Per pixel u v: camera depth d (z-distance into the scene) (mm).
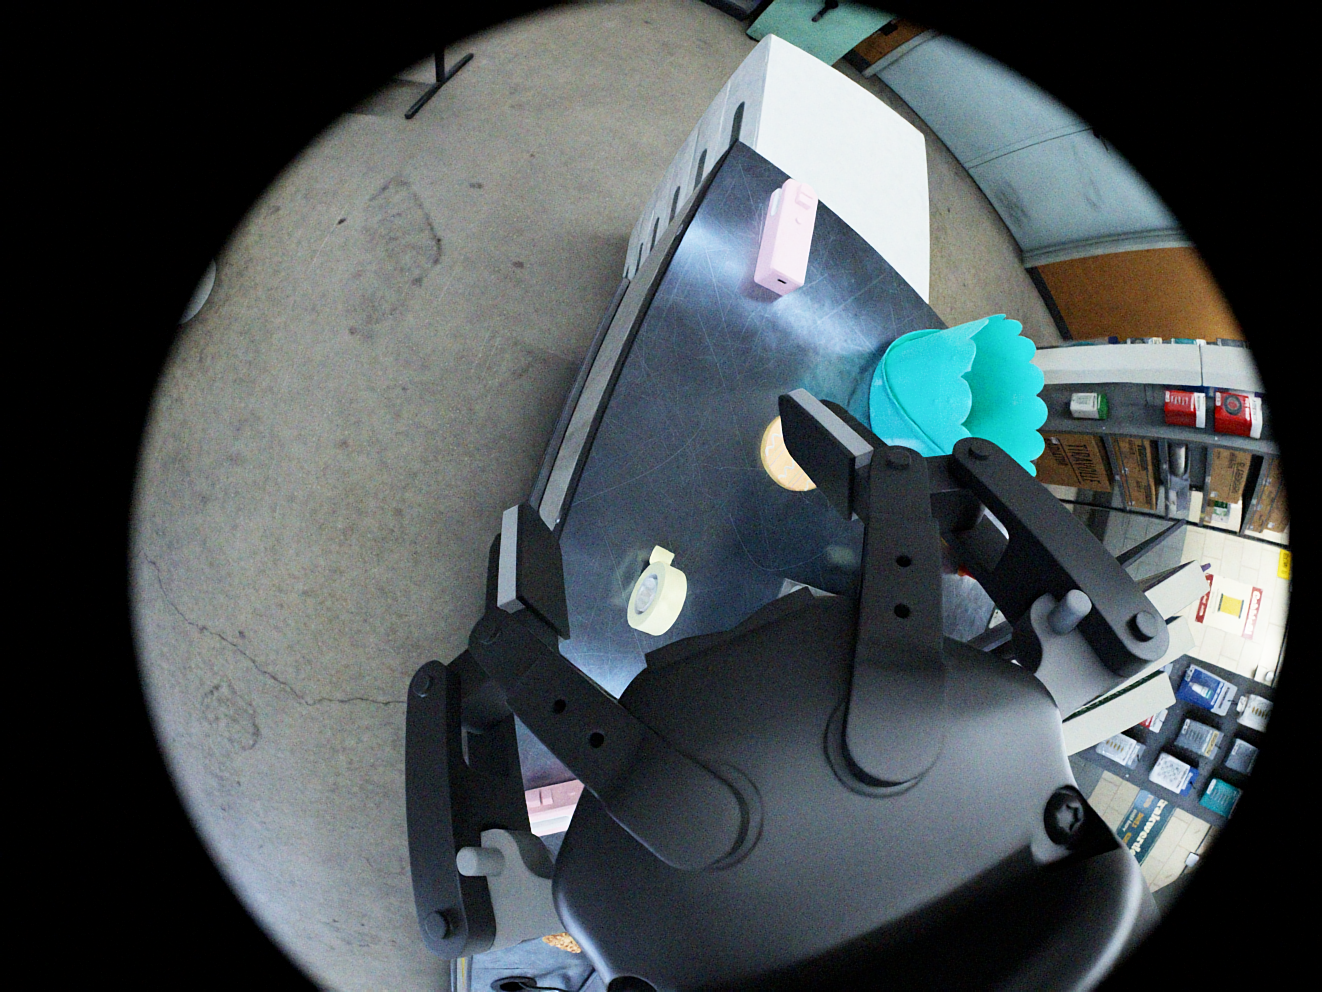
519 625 75
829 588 417
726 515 342
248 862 800
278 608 856
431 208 791
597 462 284
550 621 91
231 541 742
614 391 277
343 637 975
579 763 50
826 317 340
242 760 812
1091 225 1459
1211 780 675
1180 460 1234
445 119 682
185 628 670
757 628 64
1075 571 53
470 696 74
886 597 55
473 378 1004
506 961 350
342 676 989
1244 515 1221
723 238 280
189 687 684
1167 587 167
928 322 402
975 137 1365
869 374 378
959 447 76
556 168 908
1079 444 1709
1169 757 870
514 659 70
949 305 1789
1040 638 55
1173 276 1237
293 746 921
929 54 924
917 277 536
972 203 1743
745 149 262
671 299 277
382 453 936
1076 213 1455
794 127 384
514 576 85
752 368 320
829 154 416
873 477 76
